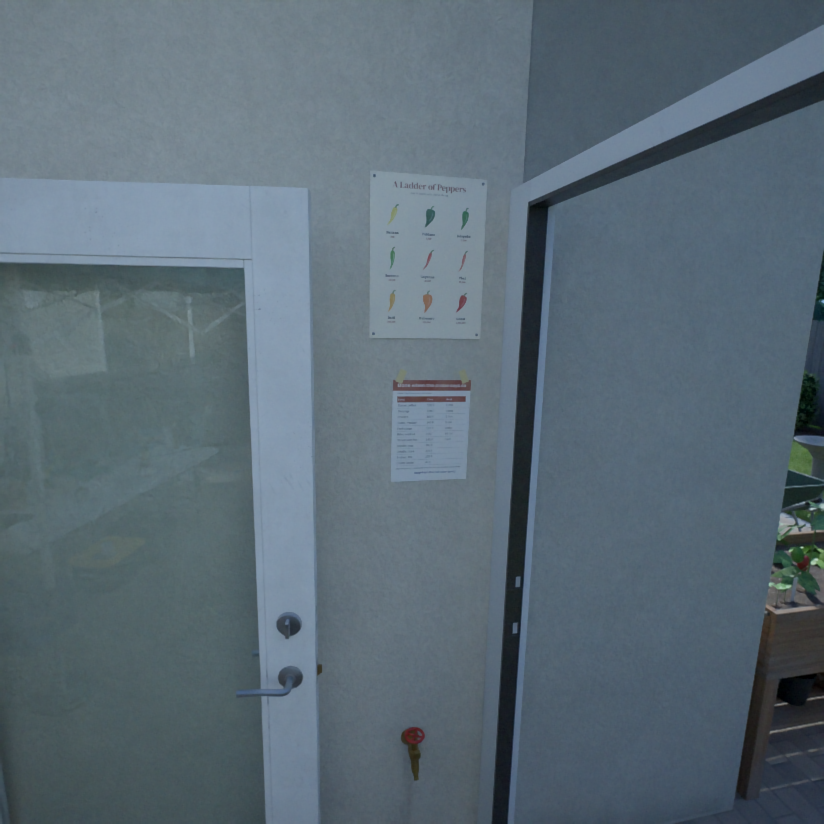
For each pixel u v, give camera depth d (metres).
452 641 1.600
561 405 1.529
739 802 2.050
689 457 1.663
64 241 1.062
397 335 1.381
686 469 1.669
